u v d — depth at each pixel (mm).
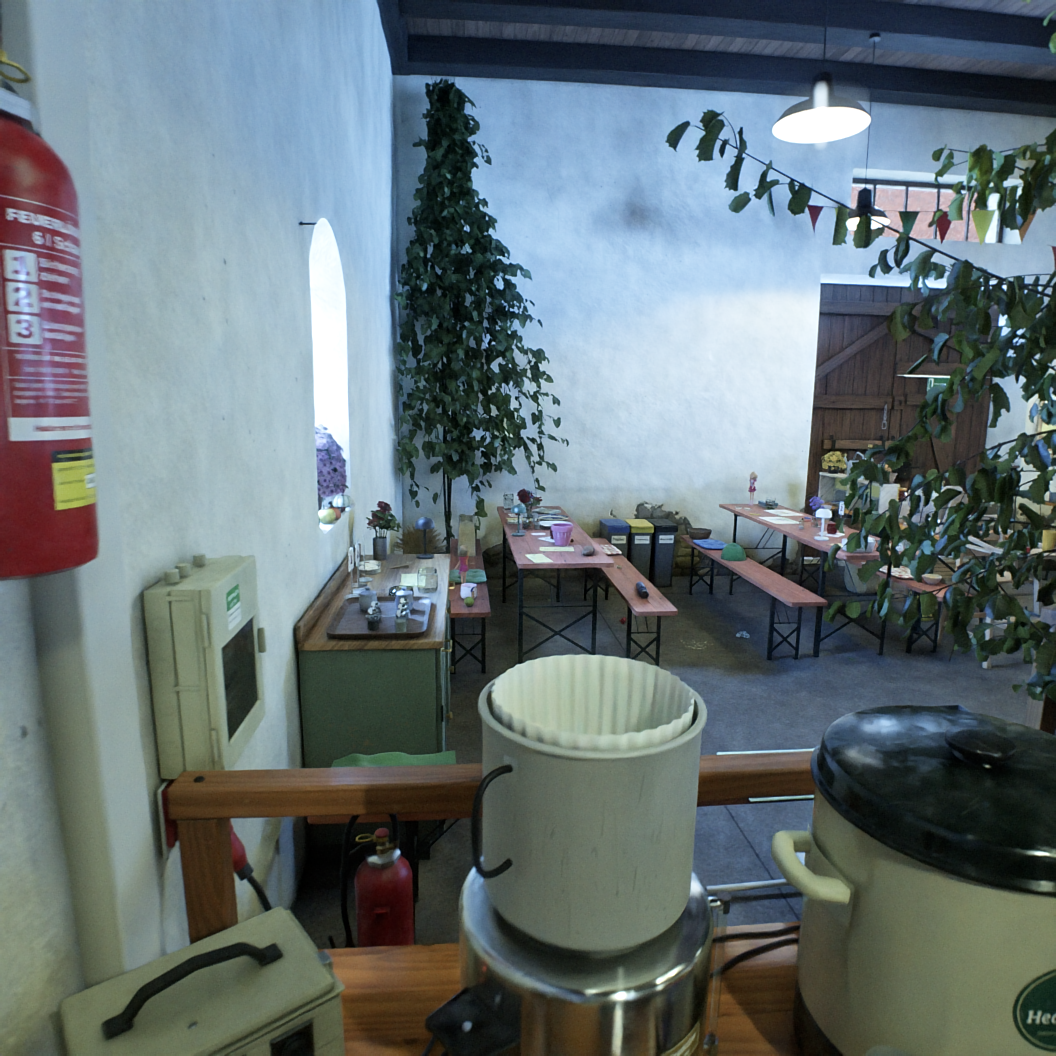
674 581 6641
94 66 1045
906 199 6689
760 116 6159
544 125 6032
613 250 6265
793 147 6224
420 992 1079
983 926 717
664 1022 666
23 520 646
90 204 927
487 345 6295
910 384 7268
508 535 4744
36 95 803
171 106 1337
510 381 6068
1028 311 1553
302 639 2337
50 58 825
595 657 837
